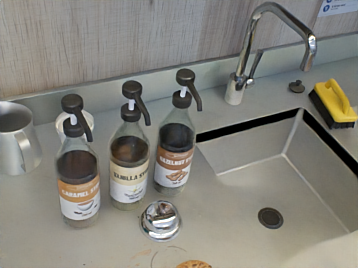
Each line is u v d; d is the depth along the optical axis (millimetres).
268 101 1146
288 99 1162
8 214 810
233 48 1118
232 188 1161
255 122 1102
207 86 1150
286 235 1070
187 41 1032
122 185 777
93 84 976
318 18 1183
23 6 798
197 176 929
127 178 762
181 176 836
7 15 796
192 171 938
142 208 854
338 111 1080
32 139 856
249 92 1165
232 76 1083
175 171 818
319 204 1154
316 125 1118
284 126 1177
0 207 819
